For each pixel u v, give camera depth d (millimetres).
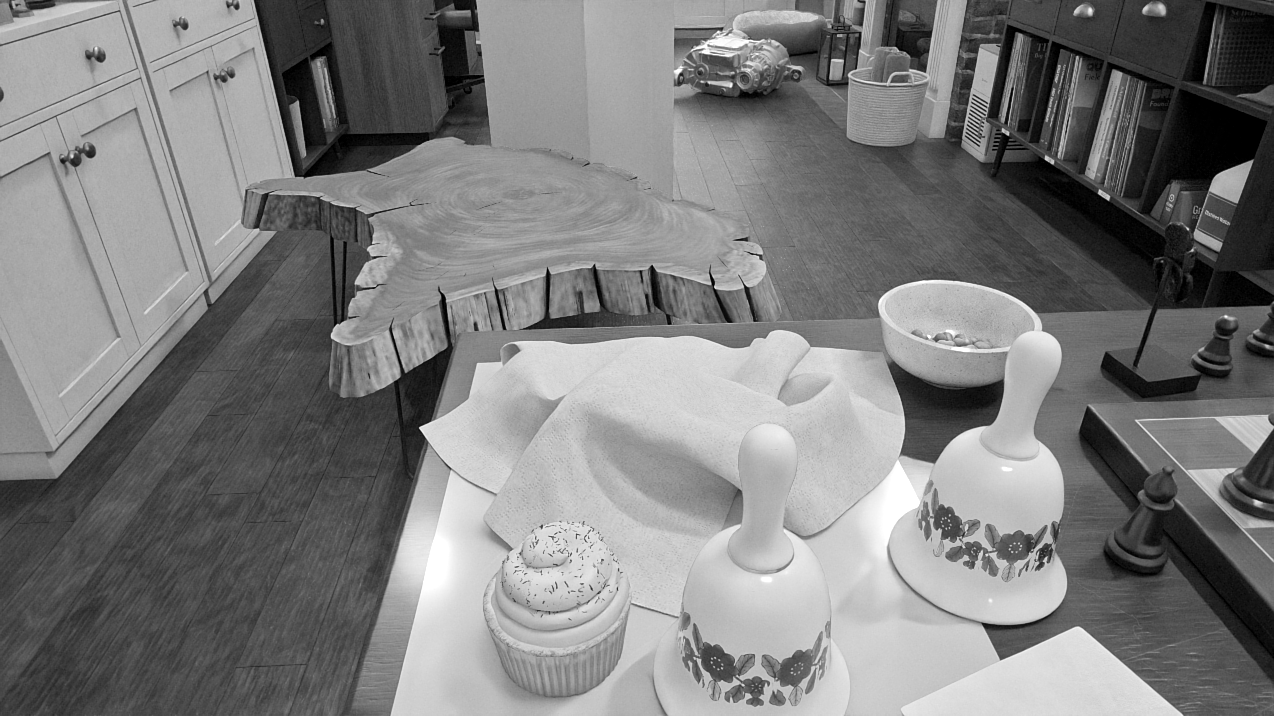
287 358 2077
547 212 1835
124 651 1297
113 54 1880
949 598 376
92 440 1784
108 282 1832
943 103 3623
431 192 1959
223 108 2411
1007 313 554
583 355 532
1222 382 544
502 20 2597
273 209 1973
